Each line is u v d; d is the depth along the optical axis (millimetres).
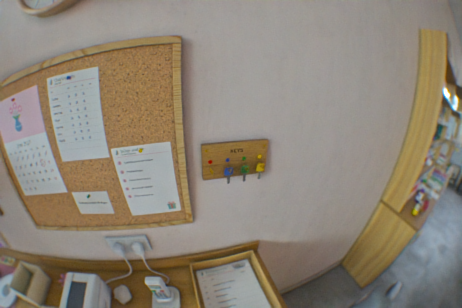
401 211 869
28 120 237
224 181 501
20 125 229
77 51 232
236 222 592
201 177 473
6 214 276
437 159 1004
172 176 431
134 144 368
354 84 498
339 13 369
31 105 229
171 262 573
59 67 232
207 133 426
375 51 466
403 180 841
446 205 1772
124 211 430
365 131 620
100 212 406
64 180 334
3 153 219
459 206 1607
